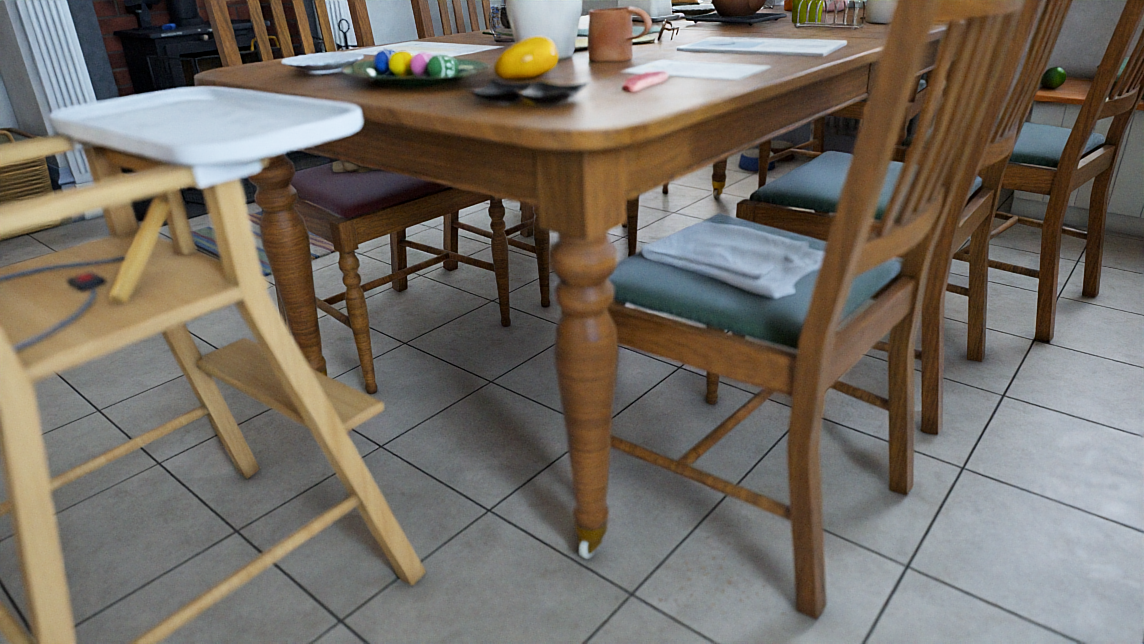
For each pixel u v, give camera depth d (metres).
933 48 1.920
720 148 1.192
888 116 0.814
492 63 1.409
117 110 1.145
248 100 1.158
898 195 0.941
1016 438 1.556
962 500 1.391
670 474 1.491
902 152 1.995
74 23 2.915
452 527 1.375
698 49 1.465
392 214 1.695
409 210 1.728
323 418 1.068
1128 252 2.431
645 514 1.389
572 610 1.193
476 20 2.313
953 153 1.065
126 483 1.518
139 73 3.338
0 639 1.169
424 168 1.148
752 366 1.063
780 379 1.043
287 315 1.666
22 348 0.812
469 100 1.069
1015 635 1.117
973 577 1.223
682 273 1.206
